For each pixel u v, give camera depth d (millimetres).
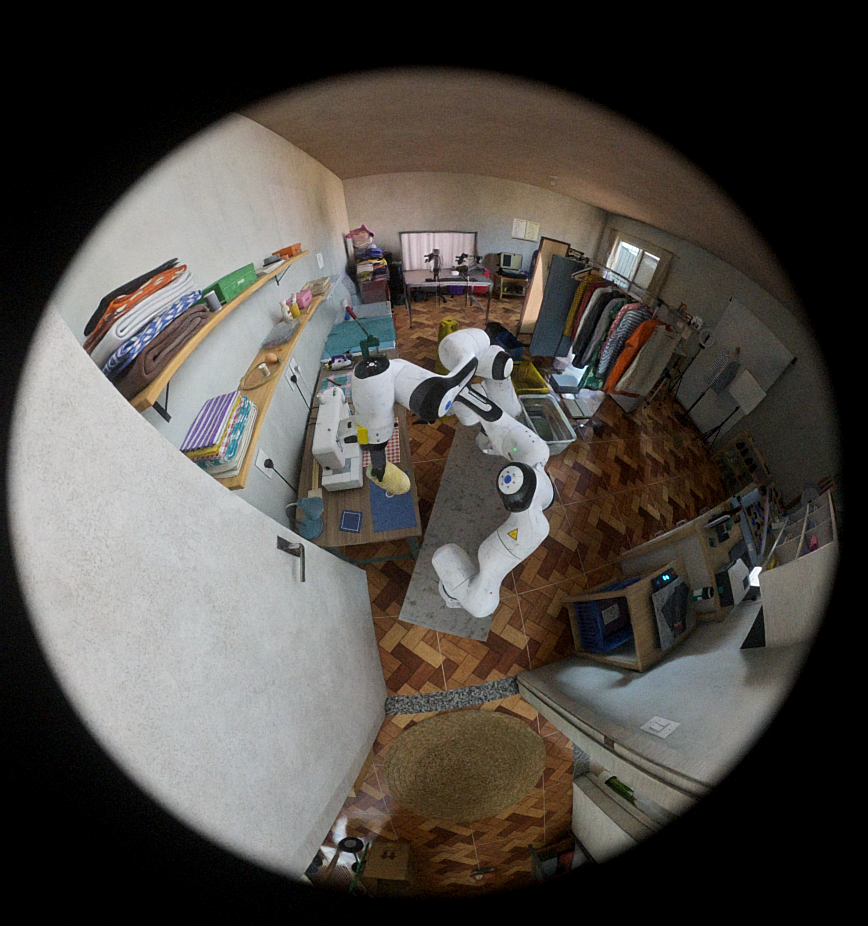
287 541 658
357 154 836
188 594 251
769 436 946
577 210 2104
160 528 228
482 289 3751
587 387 1836
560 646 1270
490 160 1065
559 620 1361
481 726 1030
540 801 590
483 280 2608
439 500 1171
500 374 697
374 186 1905
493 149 754
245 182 291
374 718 815
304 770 262
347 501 1019
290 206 726
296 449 1173
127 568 147
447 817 589
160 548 219
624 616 1140
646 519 1664
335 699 591
